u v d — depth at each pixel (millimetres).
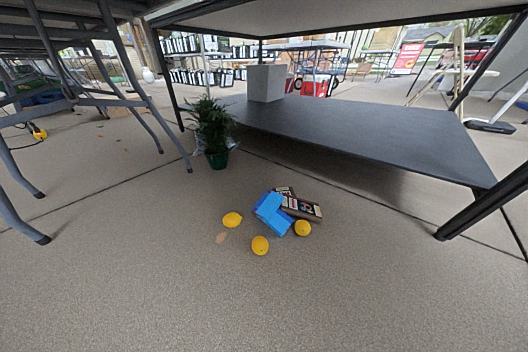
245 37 1617
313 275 493
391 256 537
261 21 1107
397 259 528
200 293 458
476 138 1311
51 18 619
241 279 486
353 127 904
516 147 1170
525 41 2232
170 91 1298
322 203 740
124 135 1479
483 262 517
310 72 3252
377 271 499
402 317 410
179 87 4315
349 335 384
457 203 728
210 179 904
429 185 834
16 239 609
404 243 574
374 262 522
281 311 423
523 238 583
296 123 977
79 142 1361
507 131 1356
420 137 776
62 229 644
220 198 777
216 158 897
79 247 579
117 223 664
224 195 794
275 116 1107
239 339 381
